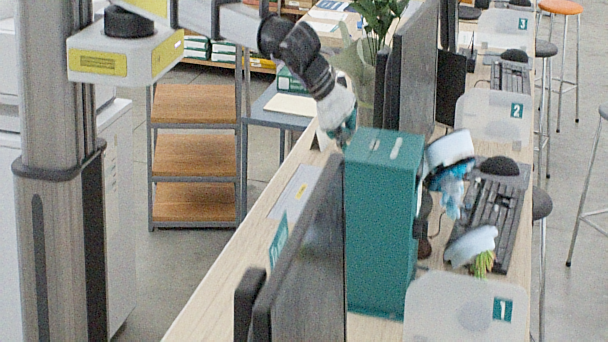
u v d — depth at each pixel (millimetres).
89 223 2641
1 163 3184
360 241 1808
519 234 2194
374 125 2227
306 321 1123
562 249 4613
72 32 2446
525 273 2020
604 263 4500
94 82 2400
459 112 2815
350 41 2896
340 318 1366
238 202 4560
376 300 1832
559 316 4027
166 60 2508
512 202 2301
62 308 2594
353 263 1824
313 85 1938
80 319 2639
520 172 2536
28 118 2481
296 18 7125
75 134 2529
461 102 2803
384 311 1835
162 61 2477
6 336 3374
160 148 4742
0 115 3170
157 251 4377
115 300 3600
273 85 4222
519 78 3272
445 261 2038
